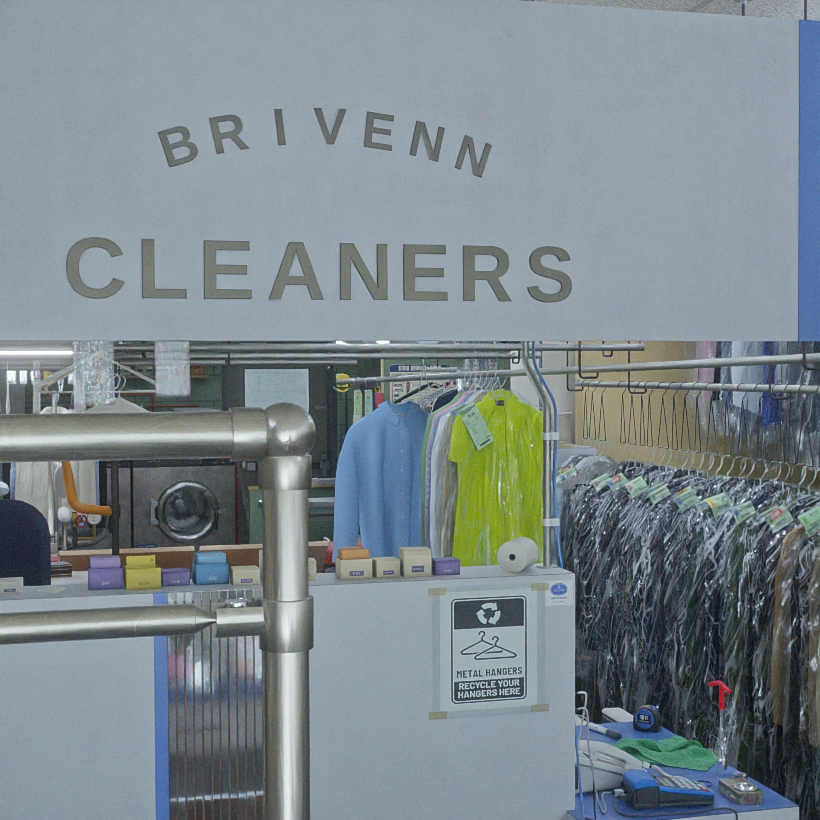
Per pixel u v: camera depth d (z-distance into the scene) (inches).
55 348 167.08
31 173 107.72
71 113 108.38
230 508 428.29
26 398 447.33
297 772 43.61
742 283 124.16
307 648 43.60
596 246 120.34
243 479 472.82
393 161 115.33
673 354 270.80
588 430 266.55
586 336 120.34
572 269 119.82
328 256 114.11
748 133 123.88
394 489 238.47
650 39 121.11
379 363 477.97
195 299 111.35
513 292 118.46
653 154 121.51
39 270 108.09
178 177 110.70
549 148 118.93
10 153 107.26
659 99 121.50
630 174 120.99
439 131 116.06
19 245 107.64
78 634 41.98
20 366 248.62
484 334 117.88
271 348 174.02
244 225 112.21
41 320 108.24
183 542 423.11
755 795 120.96
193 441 42.44
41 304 108.20
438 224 116.52
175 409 428.38
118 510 233.77
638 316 121.58
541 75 118.55
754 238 124.34
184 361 237.52
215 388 463.31
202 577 109.04
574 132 119.50
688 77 122.17
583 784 123.96
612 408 267.73
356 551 111.68
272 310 113.02
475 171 117.00
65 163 108.37
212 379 462.95
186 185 110.89
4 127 107.09
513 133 118.04
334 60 113.77
